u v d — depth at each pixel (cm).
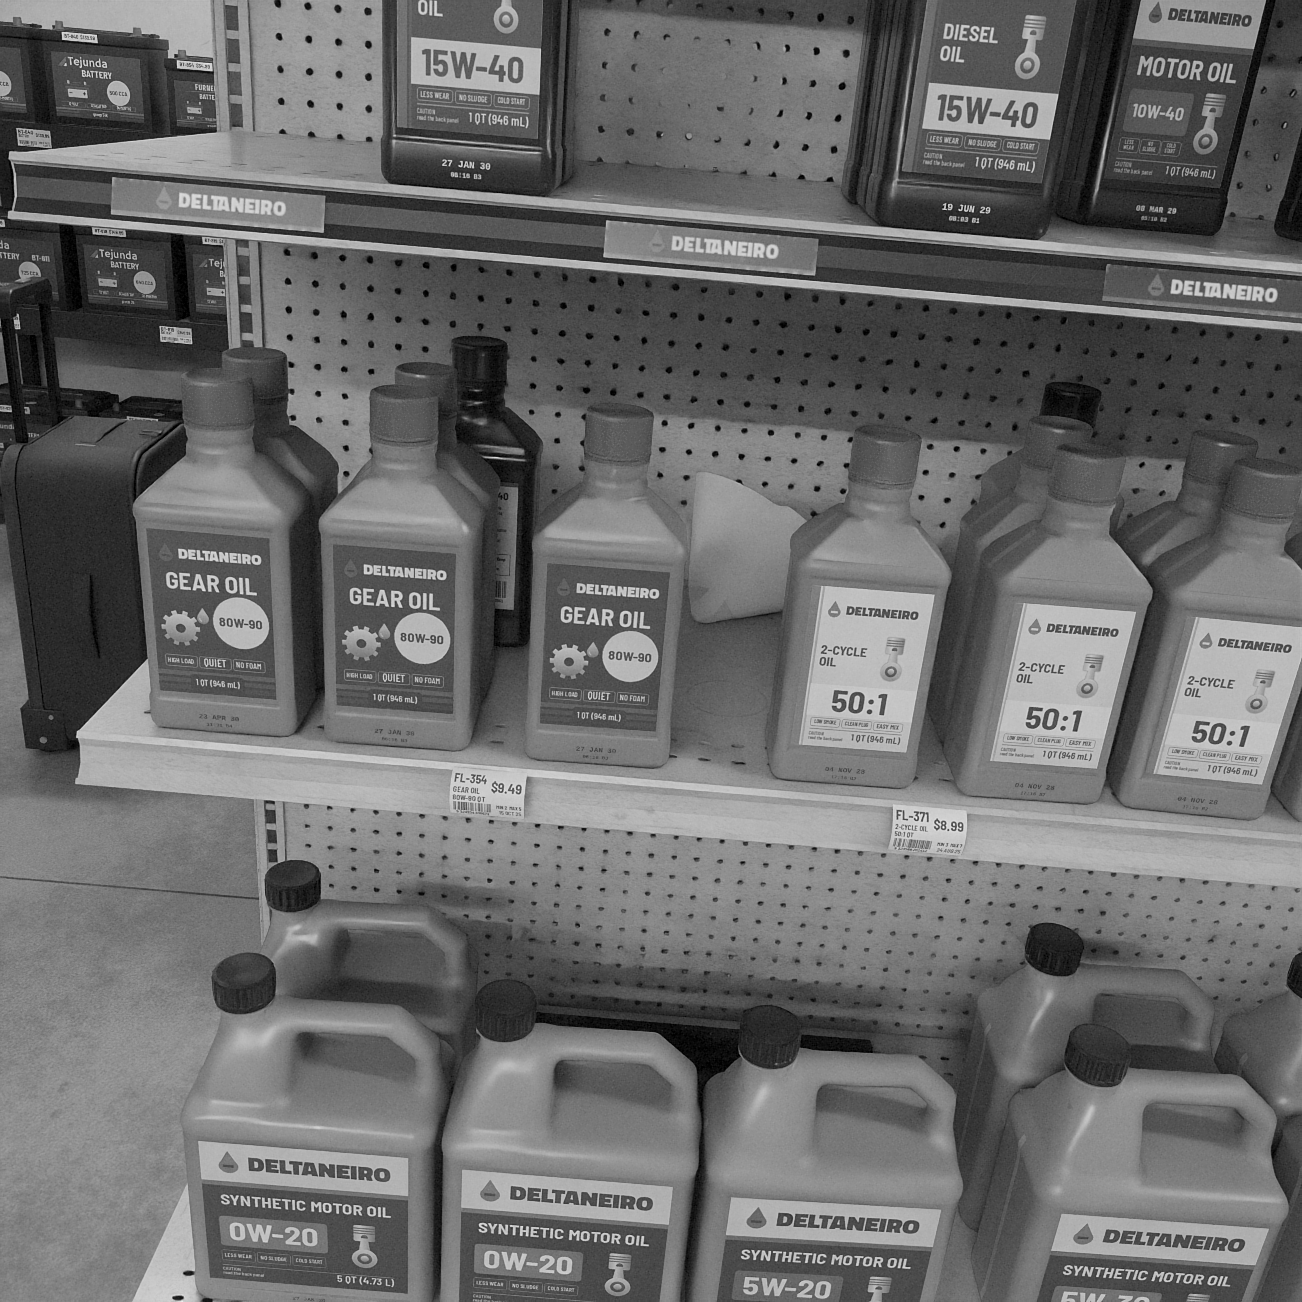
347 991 117.9
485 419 102.4
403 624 87.8
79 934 180.9
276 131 112.7
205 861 199.4
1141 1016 123.8
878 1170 103.4
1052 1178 104.2
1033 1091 111.2
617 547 85.1
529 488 103.7
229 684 90.0
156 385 356.2
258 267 117.0
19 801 210.6
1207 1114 112.2
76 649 216.0
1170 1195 103.9
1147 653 89.9
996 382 119.8
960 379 119.7
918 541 85.4
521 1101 103.2
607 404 86.1
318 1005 105.6
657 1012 150.7
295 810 141.0
